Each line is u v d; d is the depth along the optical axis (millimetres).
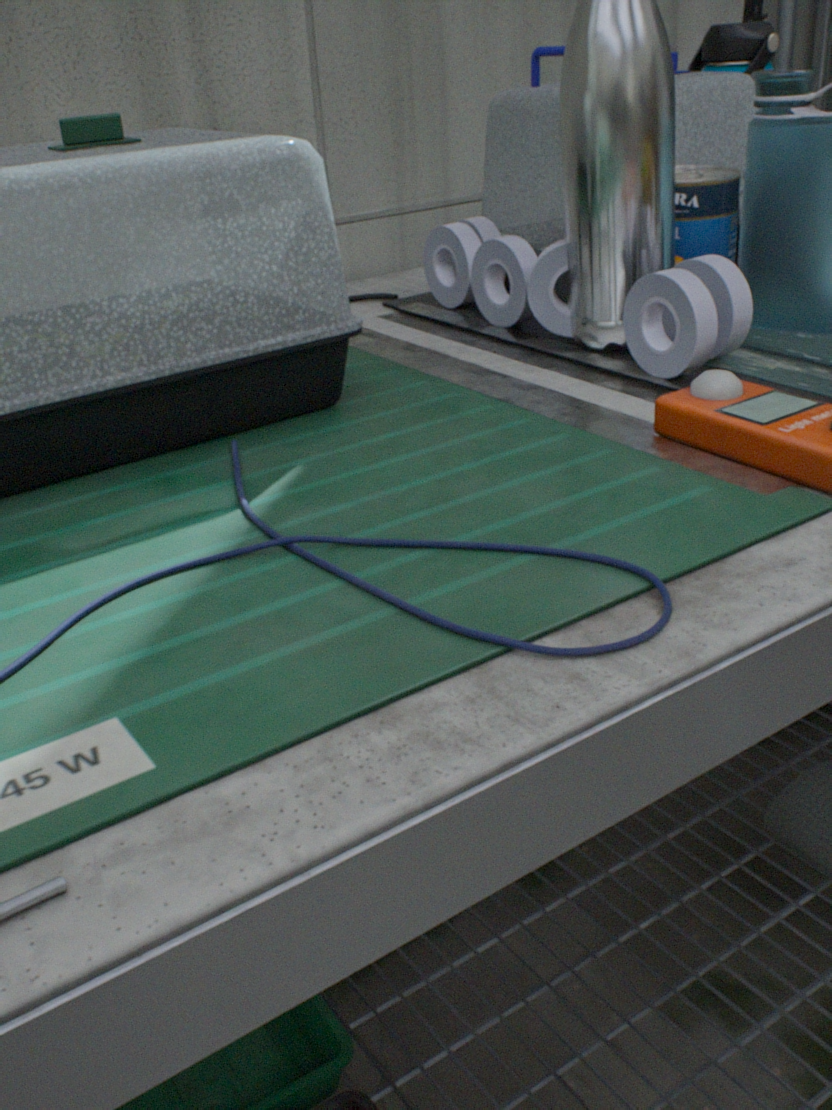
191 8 959
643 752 422
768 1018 998
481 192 1199
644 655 444
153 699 430
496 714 413
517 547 526
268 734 404
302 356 706
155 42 951
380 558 531
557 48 903
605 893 1472
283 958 346
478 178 1191
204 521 584
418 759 391
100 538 573
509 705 418
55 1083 310
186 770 387
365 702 419
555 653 444
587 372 794
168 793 377
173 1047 332
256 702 423
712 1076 1211
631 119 735
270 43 1010
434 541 536
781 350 797
